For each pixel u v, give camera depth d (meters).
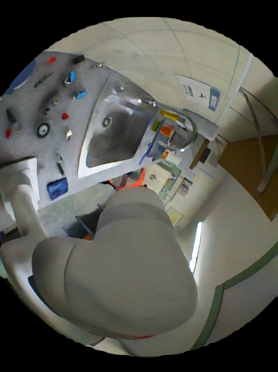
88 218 2.600
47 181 0.334
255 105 0.108
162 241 0.067
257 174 0.191
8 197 0.123
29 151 0.202
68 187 0.467
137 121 0.777
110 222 0.081
